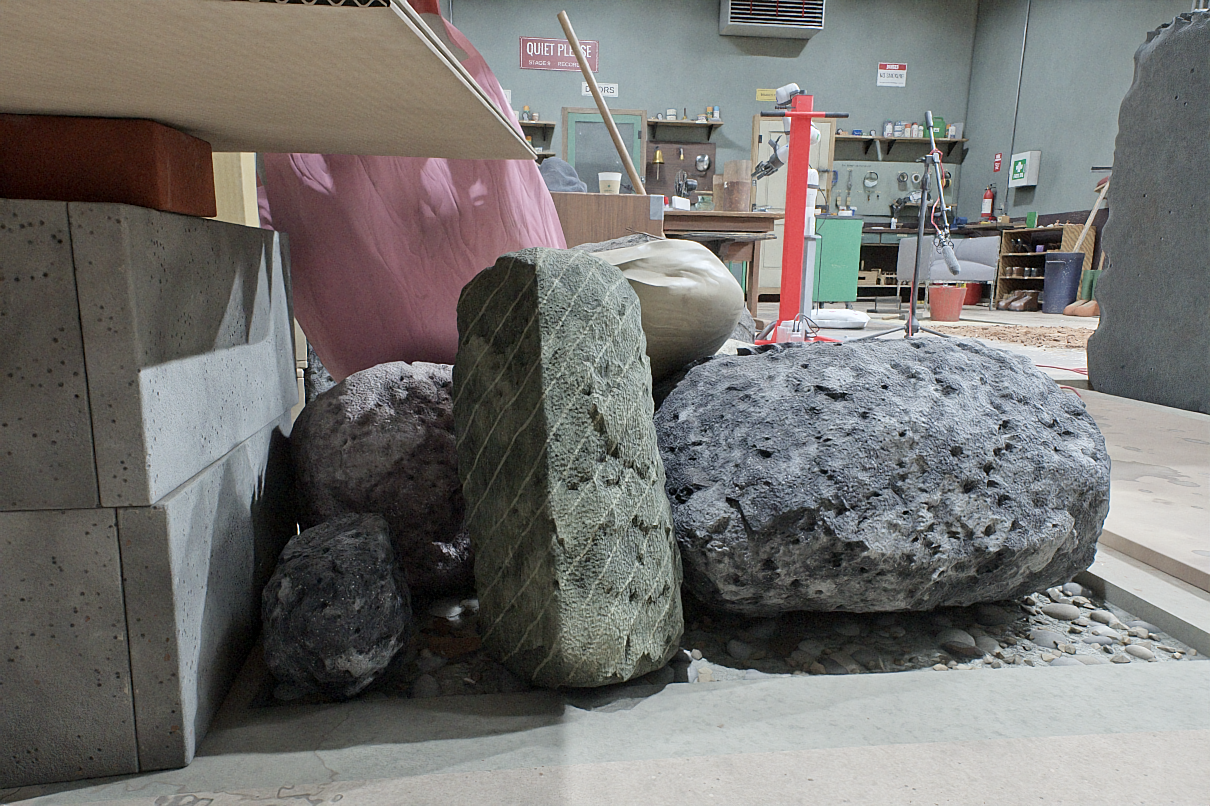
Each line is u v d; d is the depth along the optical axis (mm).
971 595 762
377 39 261
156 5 228
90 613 519
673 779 543
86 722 532
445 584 853
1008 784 547
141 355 496
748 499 687
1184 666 719
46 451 495
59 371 488
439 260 910
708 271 832
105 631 523
